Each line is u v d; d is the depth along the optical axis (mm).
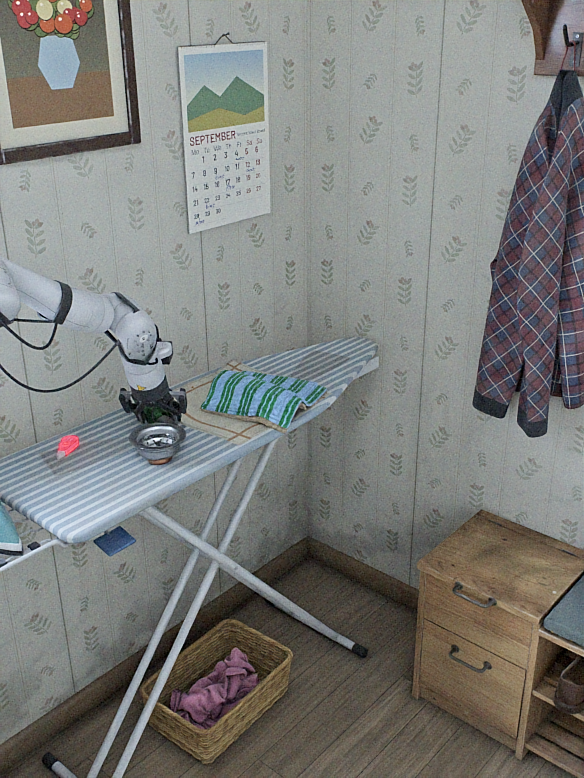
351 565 2719
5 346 1762
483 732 2159
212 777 2043
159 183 1952
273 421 1824
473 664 2079
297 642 2468
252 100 2089
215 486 2403
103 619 2205
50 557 2011
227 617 2571
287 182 2283
